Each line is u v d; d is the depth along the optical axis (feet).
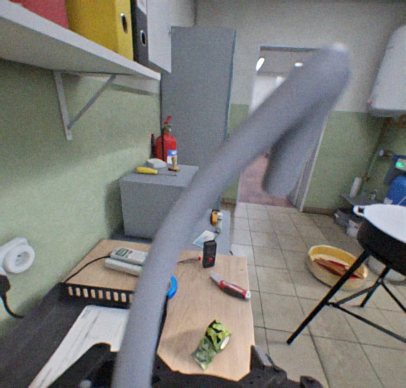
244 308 2.138
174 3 5.183
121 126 3.273
